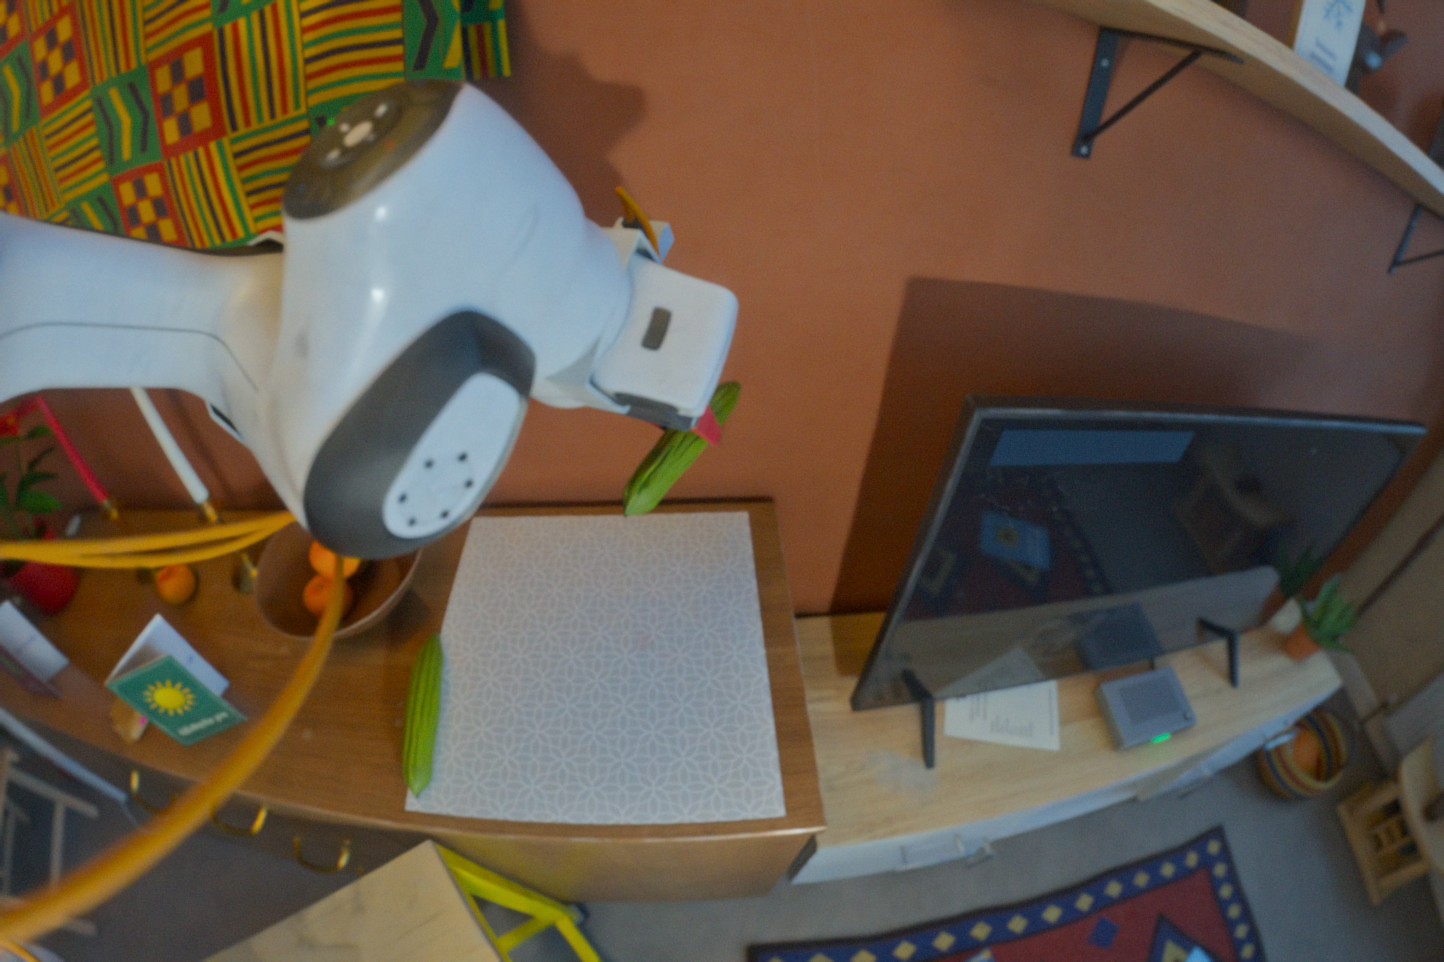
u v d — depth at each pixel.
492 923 0.925
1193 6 0.228
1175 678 0.876
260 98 0.307
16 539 0.438
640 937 0.952
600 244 0.242
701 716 0.561
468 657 0.582
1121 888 0.999
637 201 0.516
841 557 0.926
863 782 0.790
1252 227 0.558
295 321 0.147
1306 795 1.002
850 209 0.543
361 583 0.617
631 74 0.431
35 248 0.080
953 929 0.971
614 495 0.781
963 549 0.564
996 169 0.518
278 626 0.496
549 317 0.219
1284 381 0.754
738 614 0.656
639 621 0.640
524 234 0.179
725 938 0.966
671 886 0.730
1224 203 0.537
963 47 0.430
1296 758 1.083
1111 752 0.813
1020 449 0.474
